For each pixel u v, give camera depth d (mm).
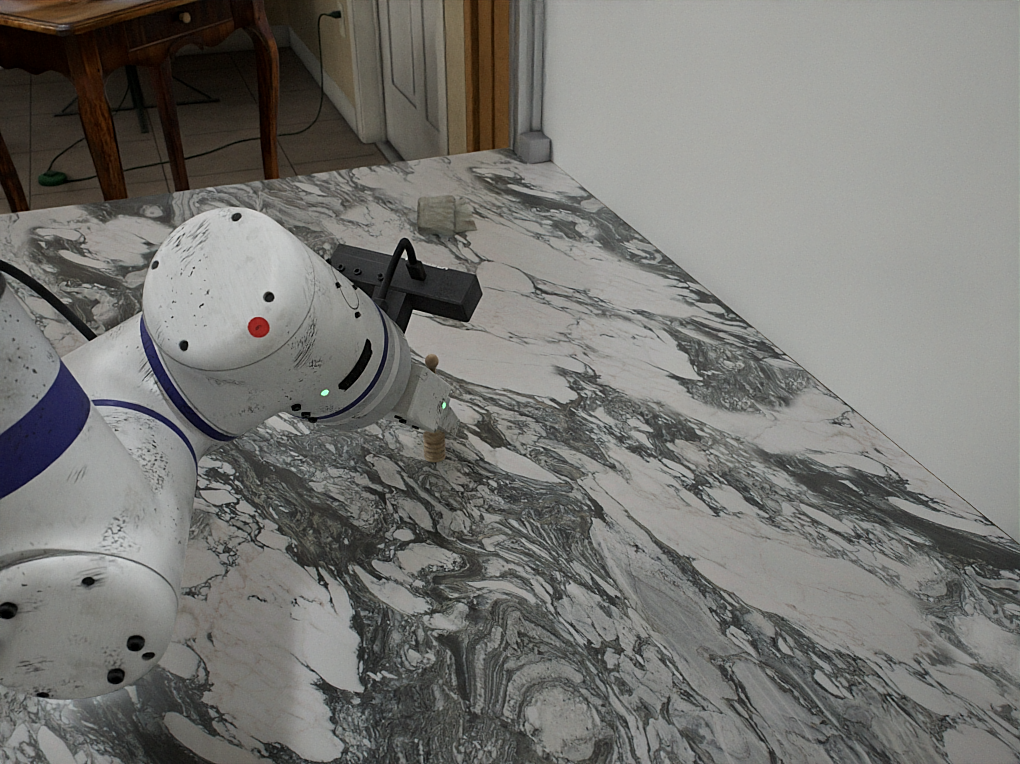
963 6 785
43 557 482
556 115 1519
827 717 696
